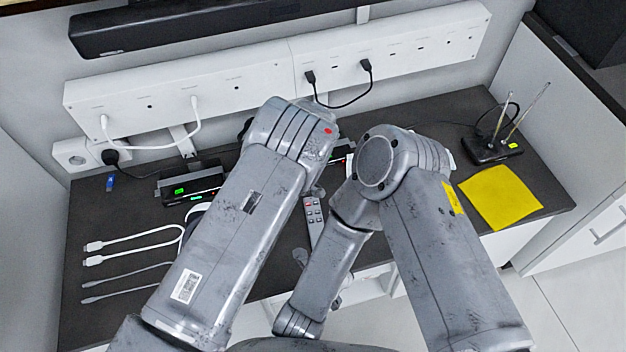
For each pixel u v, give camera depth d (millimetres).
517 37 1099
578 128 973
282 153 419
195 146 1122
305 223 992
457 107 1199
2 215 822
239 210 385
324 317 583
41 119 906
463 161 1085
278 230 394
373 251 944
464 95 1227
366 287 1354
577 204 1036
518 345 329
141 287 907
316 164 417
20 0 601
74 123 941
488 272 384
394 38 904
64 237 1041
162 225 1001
